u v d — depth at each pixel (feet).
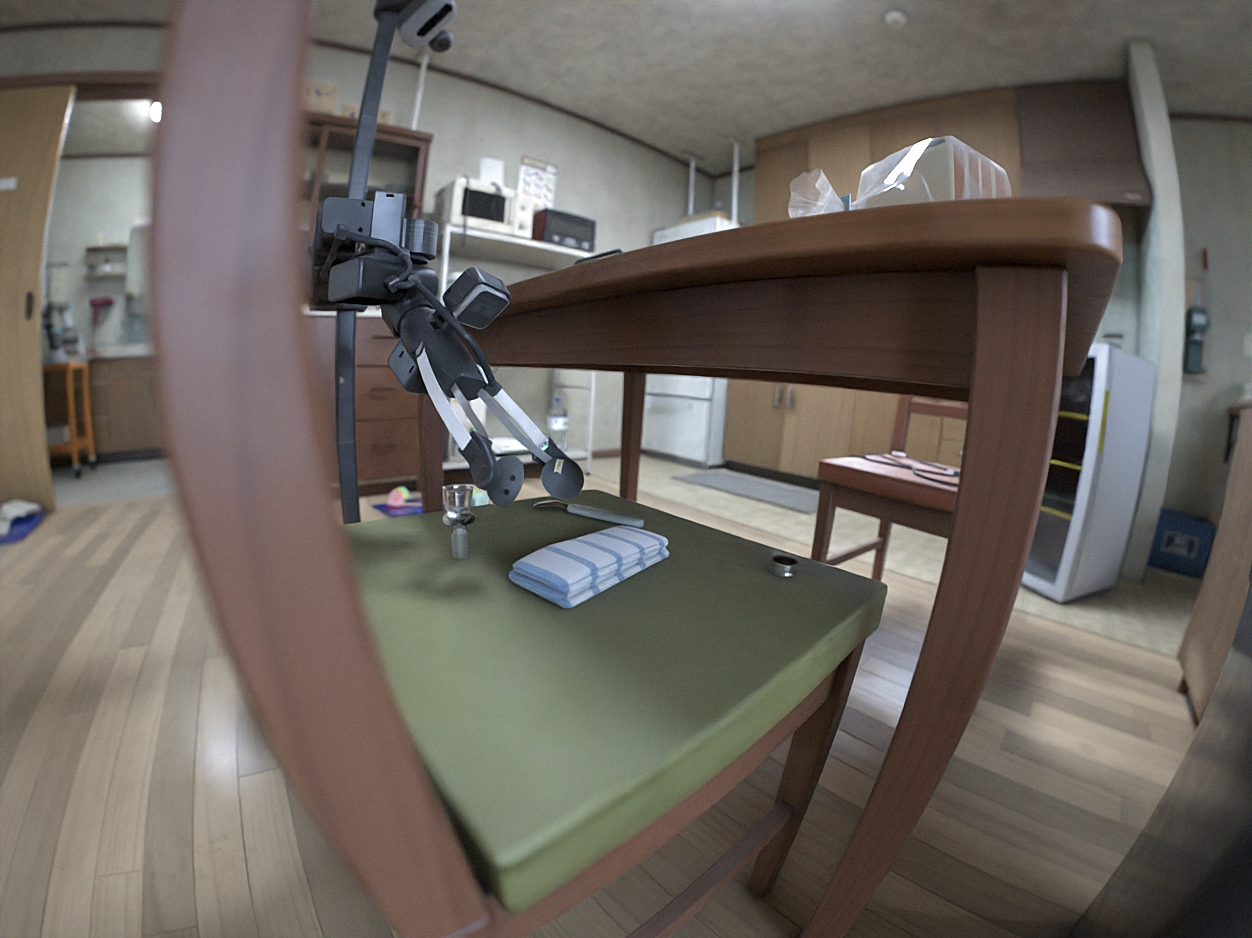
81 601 2.495
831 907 1.049
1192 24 1.934
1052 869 1.219
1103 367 3.352
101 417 6.786
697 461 10.493
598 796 0.507
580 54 6.548
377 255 1.276
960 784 1.872
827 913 1.059
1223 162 3.222
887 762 0.946
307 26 0.189
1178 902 0.353
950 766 2.015
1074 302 0.788
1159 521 4.563
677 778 0.601
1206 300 4.005
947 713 0.838
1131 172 3.909
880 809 0.953
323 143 5.237
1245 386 3.621
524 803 0.484
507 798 0.488
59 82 2.554
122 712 1.670
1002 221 0.603
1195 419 4.555
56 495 4.751
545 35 5.971
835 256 0.884
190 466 0.211
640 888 1.469
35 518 3.566
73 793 1.057
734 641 0.895
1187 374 4.554
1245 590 1.436
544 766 0.550
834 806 1.864
